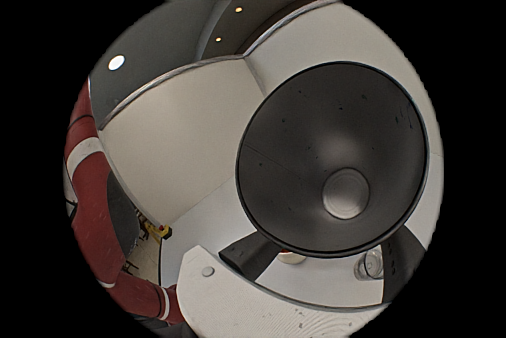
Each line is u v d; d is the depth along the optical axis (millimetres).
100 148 66
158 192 552
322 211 151
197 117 616
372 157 78
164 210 583
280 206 77
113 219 65
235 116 753
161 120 493
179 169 615
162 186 564
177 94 504
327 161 155
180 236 473
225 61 597
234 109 737
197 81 547
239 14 394
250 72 728
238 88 713
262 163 91
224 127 727
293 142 110
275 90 71
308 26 204
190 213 635
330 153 139
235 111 744
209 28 555
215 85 620
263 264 54
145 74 781
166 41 466
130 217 104
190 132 613
